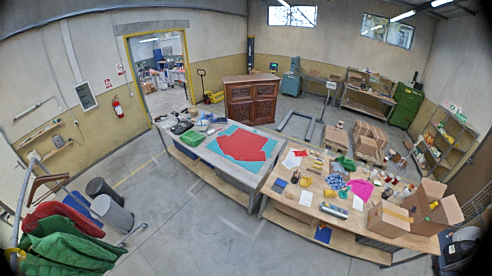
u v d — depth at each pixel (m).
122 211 1.294
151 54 10.479
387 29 2.585
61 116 1.449
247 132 1.844
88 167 2.062
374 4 2.417
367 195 0.944
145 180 2.080
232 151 1.552
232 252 1.266
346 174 1.179
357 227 0.736
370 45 3.167
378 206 0.717
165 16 2.617
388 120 3.384
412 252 0.662
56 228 0.250
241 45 5.514
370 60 3.391
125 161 2.403
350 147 2.674
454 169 0.872
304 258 1.131
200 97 4.611
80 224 0.418
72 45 1.293
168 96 5.362
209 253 1.245
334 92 4.723
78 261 0.249
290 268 1.058
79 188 1.641
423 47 1.961
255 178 1.258
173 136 1.798
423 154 1.771
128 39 2.308
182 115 2.276
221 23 4.173
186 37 3.355
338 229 1.199
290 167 1.346
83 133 1.900
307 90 5.363
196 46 3.750
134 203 1.685
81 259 0.264
